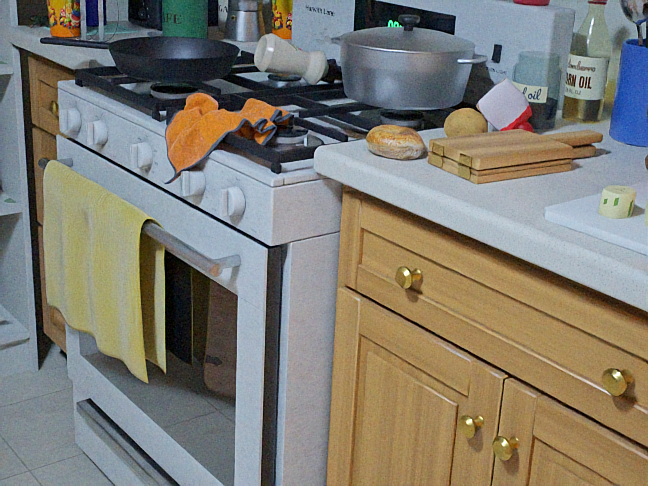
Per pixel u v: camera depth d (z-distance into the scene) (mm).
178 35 2172
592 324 1145
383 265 1446
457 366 1343
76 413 2233
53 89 2302
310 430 1636
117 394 2001
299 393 1595
